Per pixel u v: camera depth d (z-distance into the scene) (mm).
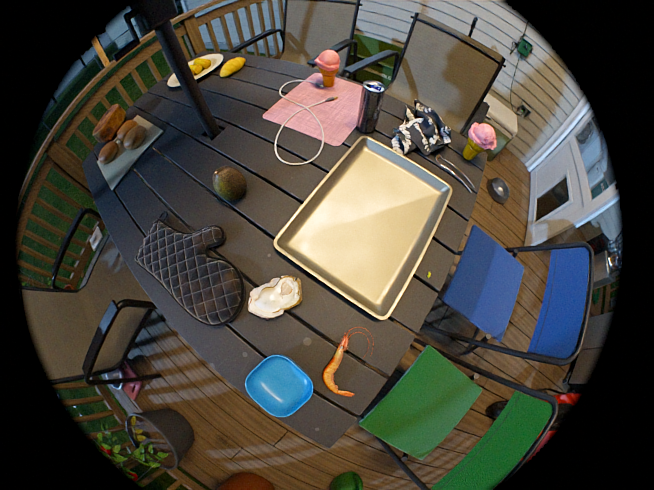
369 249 419
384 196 454
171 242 402
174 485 465
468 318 616
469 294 639
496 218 1216
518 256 1127
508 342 954
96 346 401
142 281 403
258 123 535
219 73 652
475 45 563
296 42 1062
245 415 889
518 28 460
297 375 343
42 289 397
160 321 1044
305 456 807
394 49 1294
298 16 889
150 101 637
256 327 376
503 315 606
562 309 368
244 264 414
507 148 1436
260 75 623
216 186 399
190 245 399
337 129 517
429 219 433
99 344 406
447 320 1031
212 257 401
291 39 1053
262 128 527
